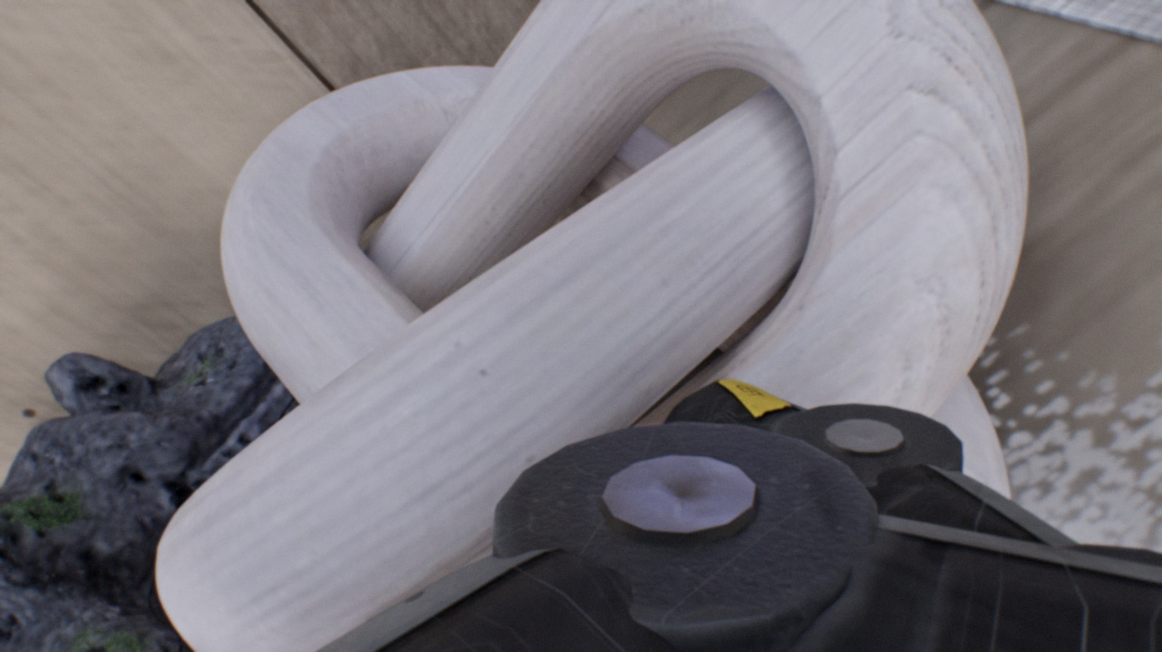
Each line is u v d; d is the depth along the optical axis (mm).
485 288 113
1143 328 167
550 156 167
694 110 299
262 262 164
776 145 141
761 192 135
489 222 178
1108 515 150
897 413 95
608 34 148
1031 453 164
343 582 105
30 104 339
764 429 97
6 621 243
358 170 192
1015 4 241
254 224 170
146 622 232
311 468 104
